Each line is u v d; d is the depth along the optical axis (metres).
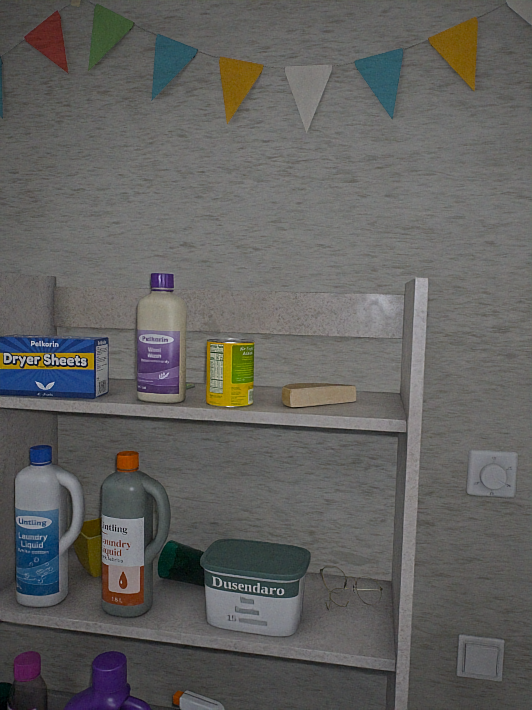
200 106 1.143
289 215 1.132
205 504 1.214
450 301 1.095
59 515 1.026
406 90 1.075
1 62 1.199
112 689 1.019
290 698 1.219
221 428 1.193
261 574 0.943
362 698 1.193
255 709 1.235
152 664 1.267
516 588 1.120
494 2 1.037
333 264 1.126
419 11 1.060
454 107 1.064
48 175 1.209
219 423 1.193
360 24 1.079
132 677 1.278
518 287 1.072
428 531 1.140
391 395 1.089
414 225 1.094
